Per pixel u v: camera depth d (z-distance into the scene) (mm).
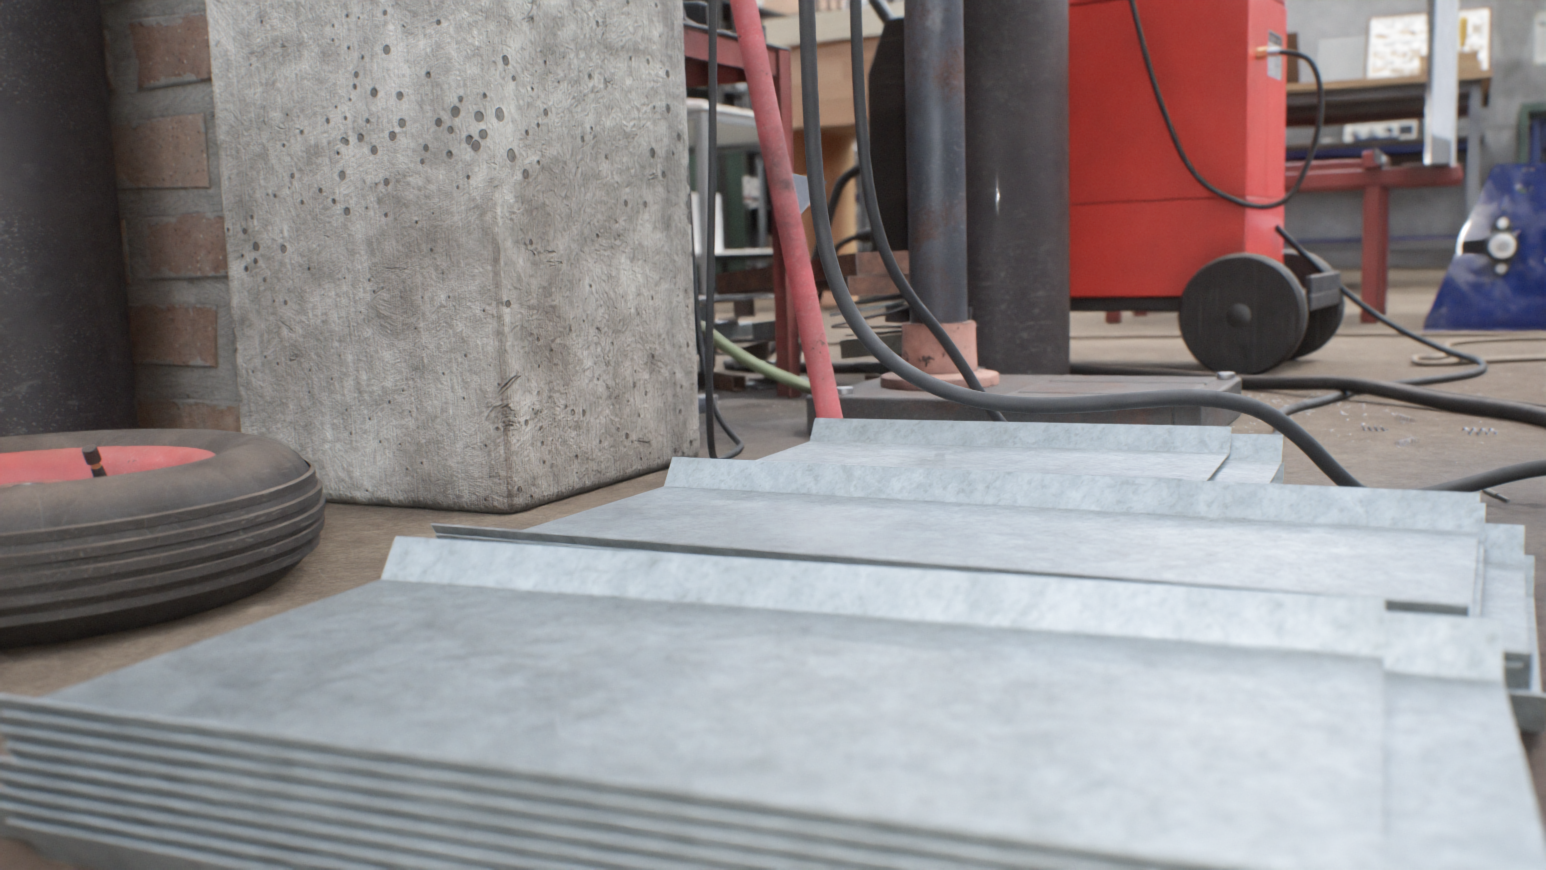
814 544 876
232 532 905
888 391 1731
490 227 1212
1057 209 2202
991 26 2134
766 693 564
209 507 891
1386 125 8988
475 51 1194
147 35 1496
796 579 699
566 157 1299
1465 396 1737
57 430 1387
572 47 1303
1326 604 604
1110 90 2349
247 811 486
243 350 1358
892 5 4874
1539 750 611
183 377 1546
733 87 9750
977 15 2138
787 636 646
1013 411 1148
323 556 1099
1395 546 819
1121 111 2344
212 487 906
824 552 852
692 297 1517
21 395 1364
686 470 1111
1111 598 639
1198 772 467
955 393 1159
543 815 433
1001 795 452
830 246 1184
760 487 1075
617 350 1386
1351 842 409
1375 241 3459
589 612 701
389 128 1245
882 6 2550
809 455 1297
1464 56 4961
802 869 398
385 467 1298
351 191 1273
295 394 1336
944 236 1732
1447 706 542
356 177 1268
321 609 725
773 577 704
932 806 445
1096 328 3648
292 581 1015
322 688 589
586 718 540
